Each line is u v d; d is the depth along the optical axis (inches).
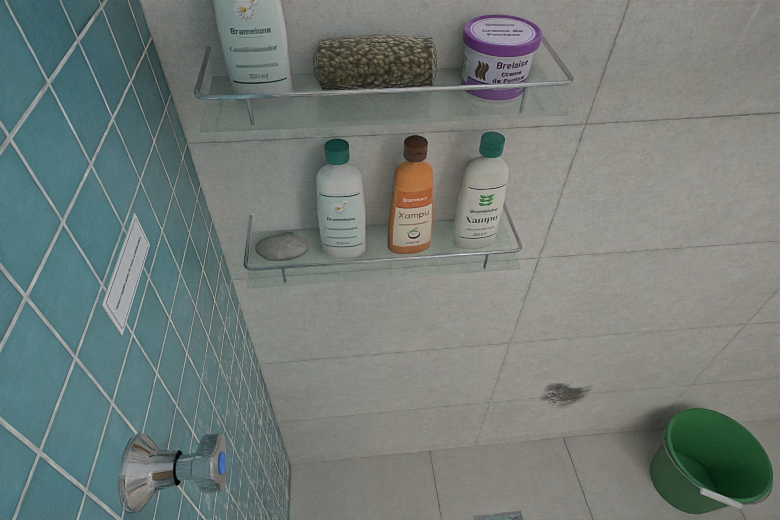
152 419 21.20
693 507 58.20
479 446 65.26
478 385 53.44
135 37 22.38
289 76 23.76
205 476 18.42
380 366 48.54
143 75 22.95
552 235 37.59
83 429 15.86
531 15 25.54
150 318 21.67
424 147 27.17
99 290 17.42
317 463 63.48
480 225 31.48
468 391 54.18
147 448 19.09
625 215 36.87
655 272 42.26
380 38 23.23
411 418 57.46
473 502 60.61
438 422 58.98
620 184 34.58
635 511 60.31
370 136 29.63
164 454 19.15
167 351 23.40
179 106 27.04
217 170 30.23
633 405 61.14
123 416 18.60
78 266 16.18
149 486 18.64
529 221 36.24
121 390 18.56
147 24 23.94
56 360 14.66
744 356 54.79
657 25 26.68
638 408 61.92
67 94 16.33
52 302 14.65
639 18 26.29
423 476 62.57
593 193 34.92
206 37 24.62
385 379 50.45
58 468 14.46
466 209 30.61
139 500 18.47
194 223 29.04
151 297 21.94
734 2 26.28
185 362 25.81
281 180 31.26
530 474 62.96
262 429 45.78
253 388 42.87
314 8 24.17
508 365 51.03
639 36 27.00
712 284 44.39
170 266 24.57
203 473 18.40
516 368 51.64
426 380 51.48
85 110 17.40
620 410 61.82
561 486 62.06
